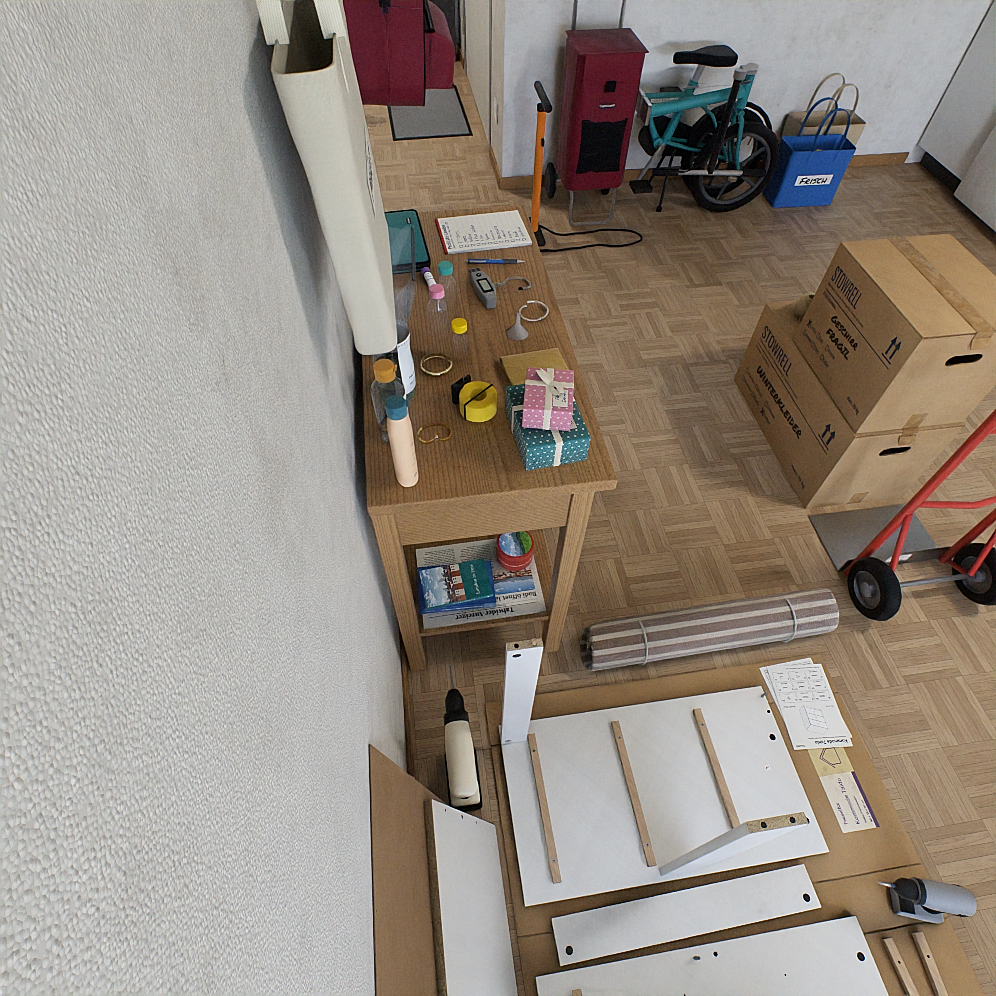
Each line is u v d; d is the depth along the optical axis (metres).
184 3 0.427
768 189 3.086
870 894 1.342
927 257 1.634
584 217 2.994
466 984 1.015
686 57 2.593
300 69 0.723
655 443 2.124
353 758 0.752
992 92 2.840
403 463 0.992
